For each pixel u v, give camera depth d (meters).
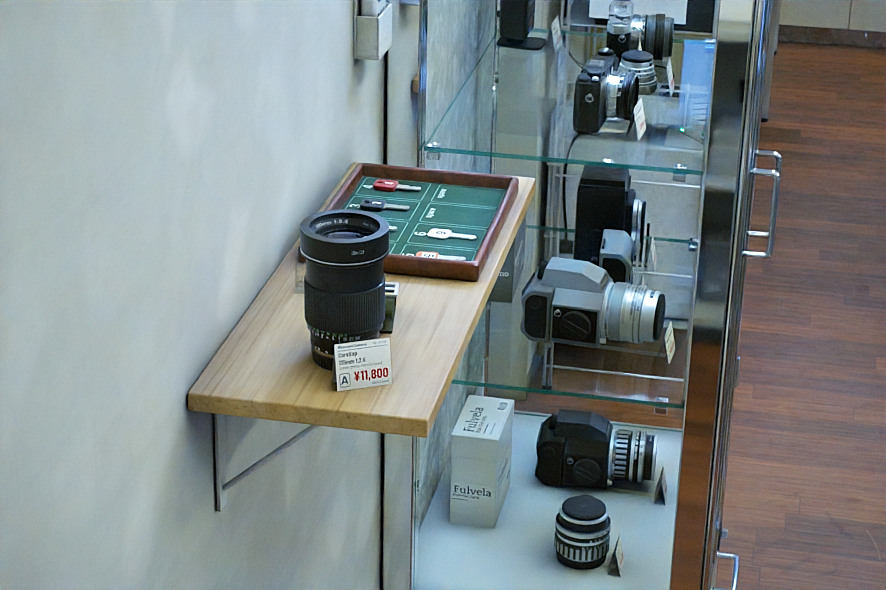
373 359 1.617
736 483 3.680
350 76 2.093
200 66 1.557
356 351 1.610
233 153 1.676
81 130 1.308
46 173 1.253
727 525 3.534
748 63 2.165
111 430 1.431
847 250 4.788
